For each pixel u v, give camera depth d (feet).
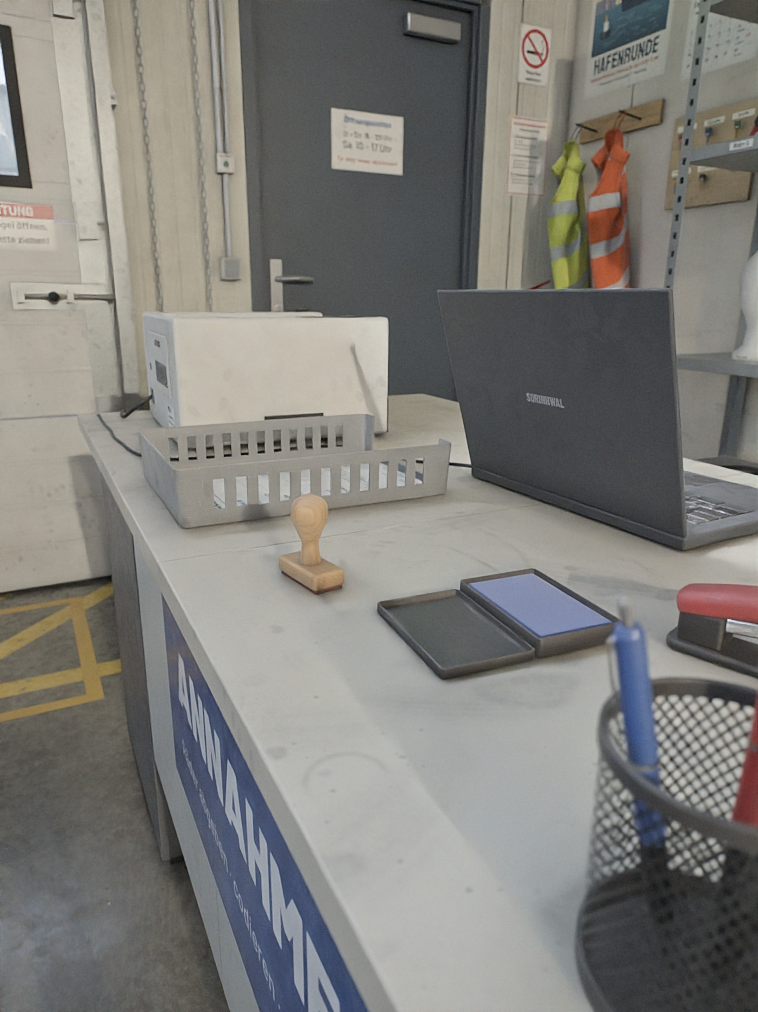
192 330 3.369
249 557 2.133
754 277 6.487
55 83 6.857
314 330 3.620
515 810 1.094
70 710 5.717
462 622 1.698
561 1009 0.793
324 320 3.632
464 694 1.409
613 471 2.323
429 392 10.141
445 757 1.217
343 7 8.266
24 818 4.550
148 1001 3.391
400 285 9.501
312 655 1.556
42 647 6.726
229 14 7.610
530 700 1.391
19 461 7.568
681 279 8.475
